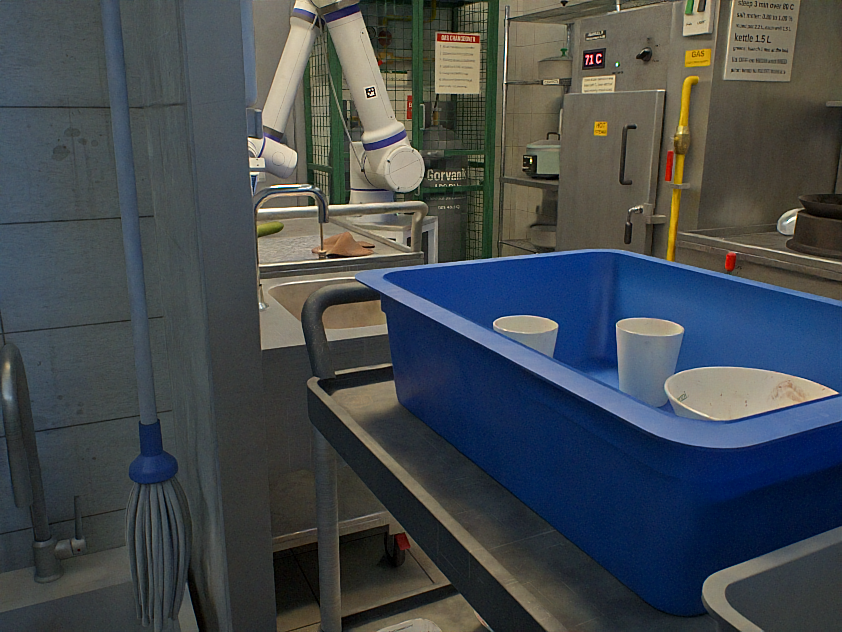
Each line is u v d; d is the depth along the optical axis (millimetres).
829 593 399
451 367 694
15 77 1253
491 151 4048
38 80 1268
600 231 2896
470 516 608
